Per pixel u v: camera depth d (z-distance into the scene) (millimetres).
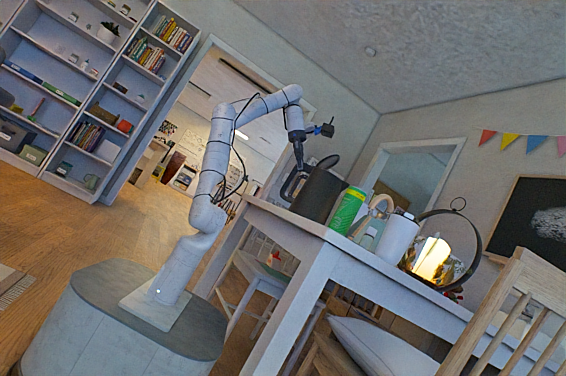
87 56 3135
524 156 2218
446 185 2679
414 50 2824
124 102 3257
